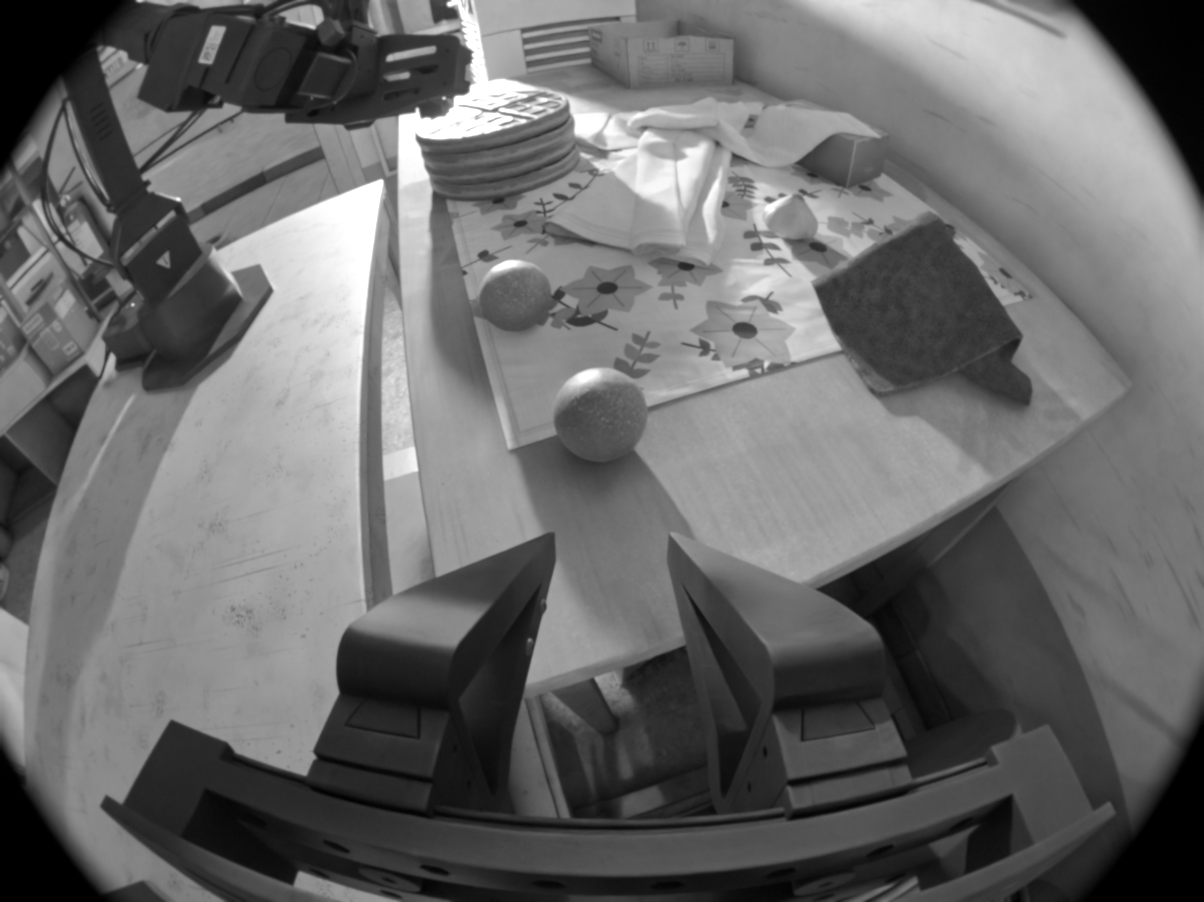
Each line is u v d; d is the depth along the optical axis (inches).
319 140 49.83
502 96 19.92
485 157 17.07
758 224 16.23
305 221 23.40
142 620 10.60
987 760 2.07
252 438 14.21
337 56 8.29
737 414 11.53
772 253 15.14
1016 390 10.55
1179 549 9.83
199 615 10.73
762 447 10.97
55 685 8.93
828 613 3.06
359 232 21.25
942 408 11.18
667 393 12.00
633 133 21.60
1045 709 18.44
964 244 15.64
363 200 23.60
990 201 16.07
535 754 28.80
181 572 11.52
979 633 24.55
